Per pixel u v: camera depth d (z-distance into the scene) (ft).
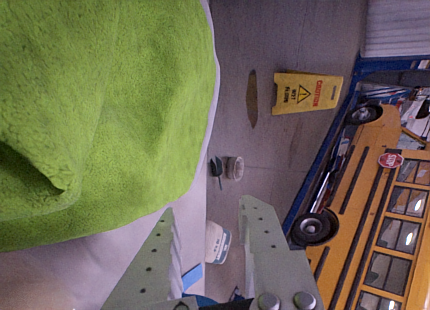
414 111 32.717
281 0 5.046
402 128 15.603
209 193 5.225
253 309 0.164
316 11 6.945
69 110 0.190
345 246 11.902
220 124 4.671
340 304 10.654
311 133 11.912
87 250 0.373
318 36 7.841
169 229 0.277
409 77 20.088
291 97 6.261
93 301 0.419
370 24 14.527
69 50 0.187
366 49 17.525
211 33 0.424
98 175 0.302
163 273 0.225
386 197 12.623
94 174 0.297
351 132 16.985
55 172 0.170
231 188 6.103
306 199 14.915
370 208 12.571
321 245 12.246
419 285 10.238
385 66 15.072
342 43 11.030
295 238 13.303
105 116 0.295
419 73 19.690
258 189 7.927
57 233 0.280
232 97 4.708
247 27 4.345
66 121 0.185
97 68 0.220
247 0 4.082
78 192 0.199
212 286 7.340
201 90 0.457
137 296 0.205
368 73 15.858
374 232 11.817
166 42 0.344
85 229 0.310
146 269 0.229
